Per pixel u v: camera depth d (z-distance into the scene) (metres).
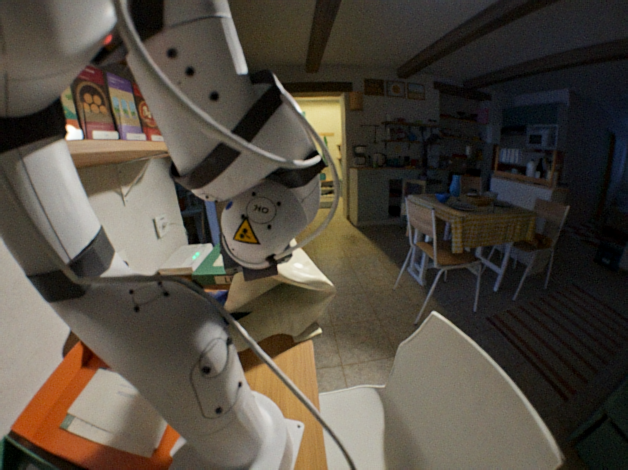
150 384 0.087
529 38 1.221
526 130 2.727
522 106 2.664
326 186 5.686
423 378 0.405
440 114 3.171
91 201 0.416
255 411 0.166
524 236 1.272
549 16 0.807
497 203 1.434
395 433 0.412
